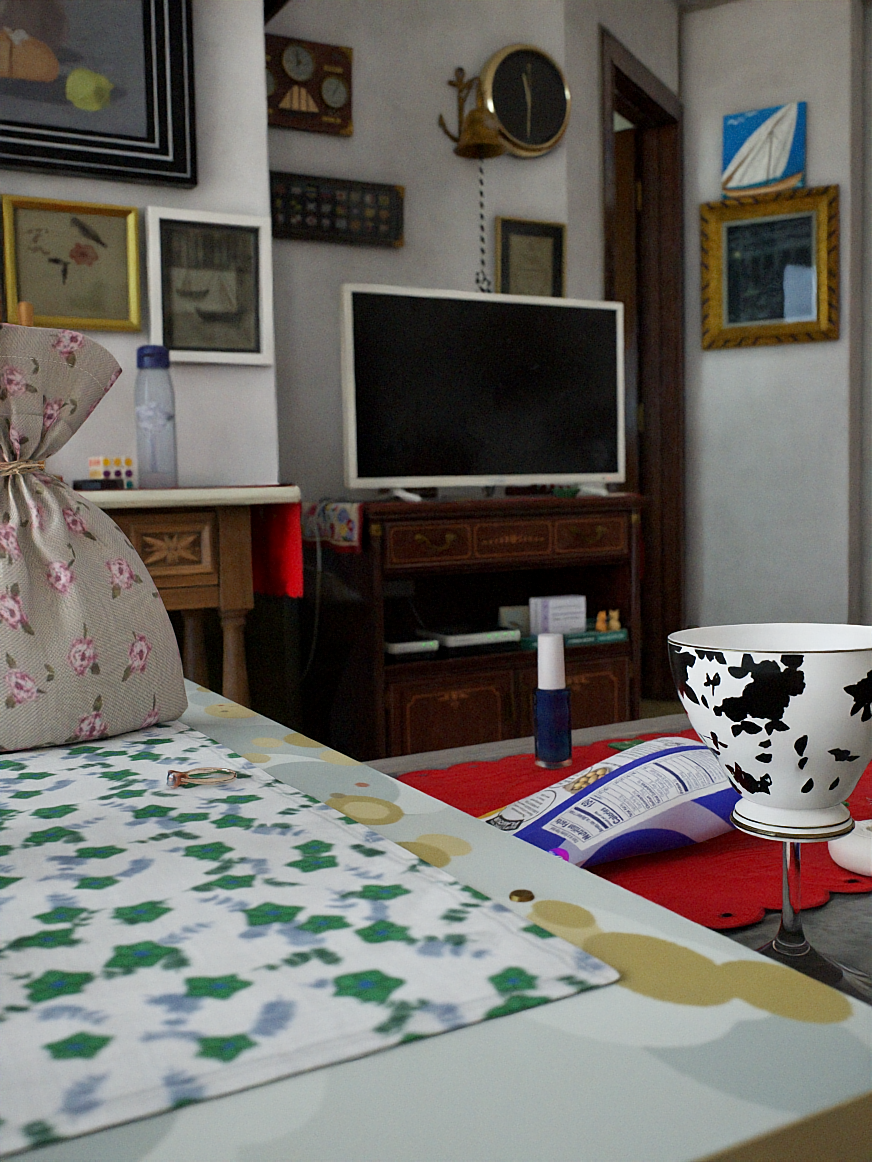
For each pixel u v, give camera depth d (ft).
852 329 12.535
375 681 7.748
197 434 6.875
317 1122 0.627
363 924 0.902
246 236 6.889
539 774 2.500
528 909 0.933
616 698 8.756
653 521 13.299
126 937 0.886
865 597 13.350
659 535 13.276
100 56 6.431
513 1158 0.589
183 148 6.619
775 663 1.260
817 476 12.652
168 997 0.780
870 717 1.276
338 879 1.007
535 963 0.821
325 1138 0.611
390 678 7.824
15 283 6.270
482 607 9.779
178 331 6.756
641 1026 0.728
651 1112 0.629
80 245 6.434
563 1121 0.622
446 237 9.611
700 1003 0.758
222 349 6.893
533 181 9.994
